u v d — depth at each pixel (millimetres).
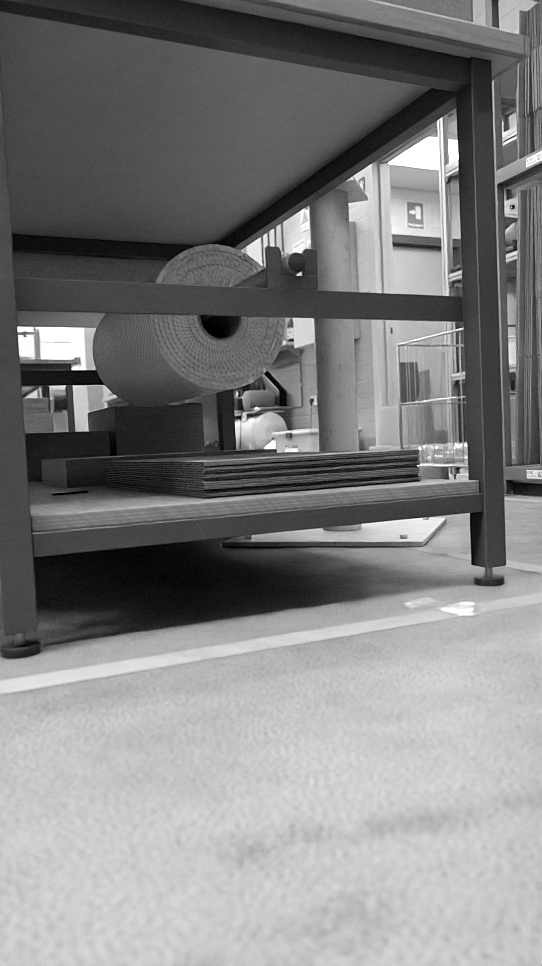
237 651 905
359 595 1196
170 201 1786
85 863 456
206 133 1407
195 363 1361
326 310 1123
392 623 1004
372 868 436
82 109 1284
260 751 610
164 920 398
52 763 606
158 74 1176
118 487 1511
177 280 1342
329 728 651
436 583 1263
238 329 1388
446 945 368
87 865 454
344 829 482
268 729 656
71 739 654
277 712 696
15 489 914
